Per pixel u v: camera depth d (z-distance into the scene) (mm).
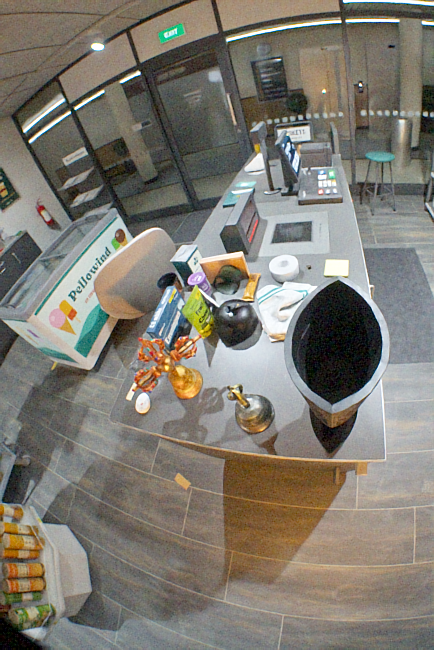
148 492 1133
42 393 1704
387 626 504
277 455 475
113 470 1230
